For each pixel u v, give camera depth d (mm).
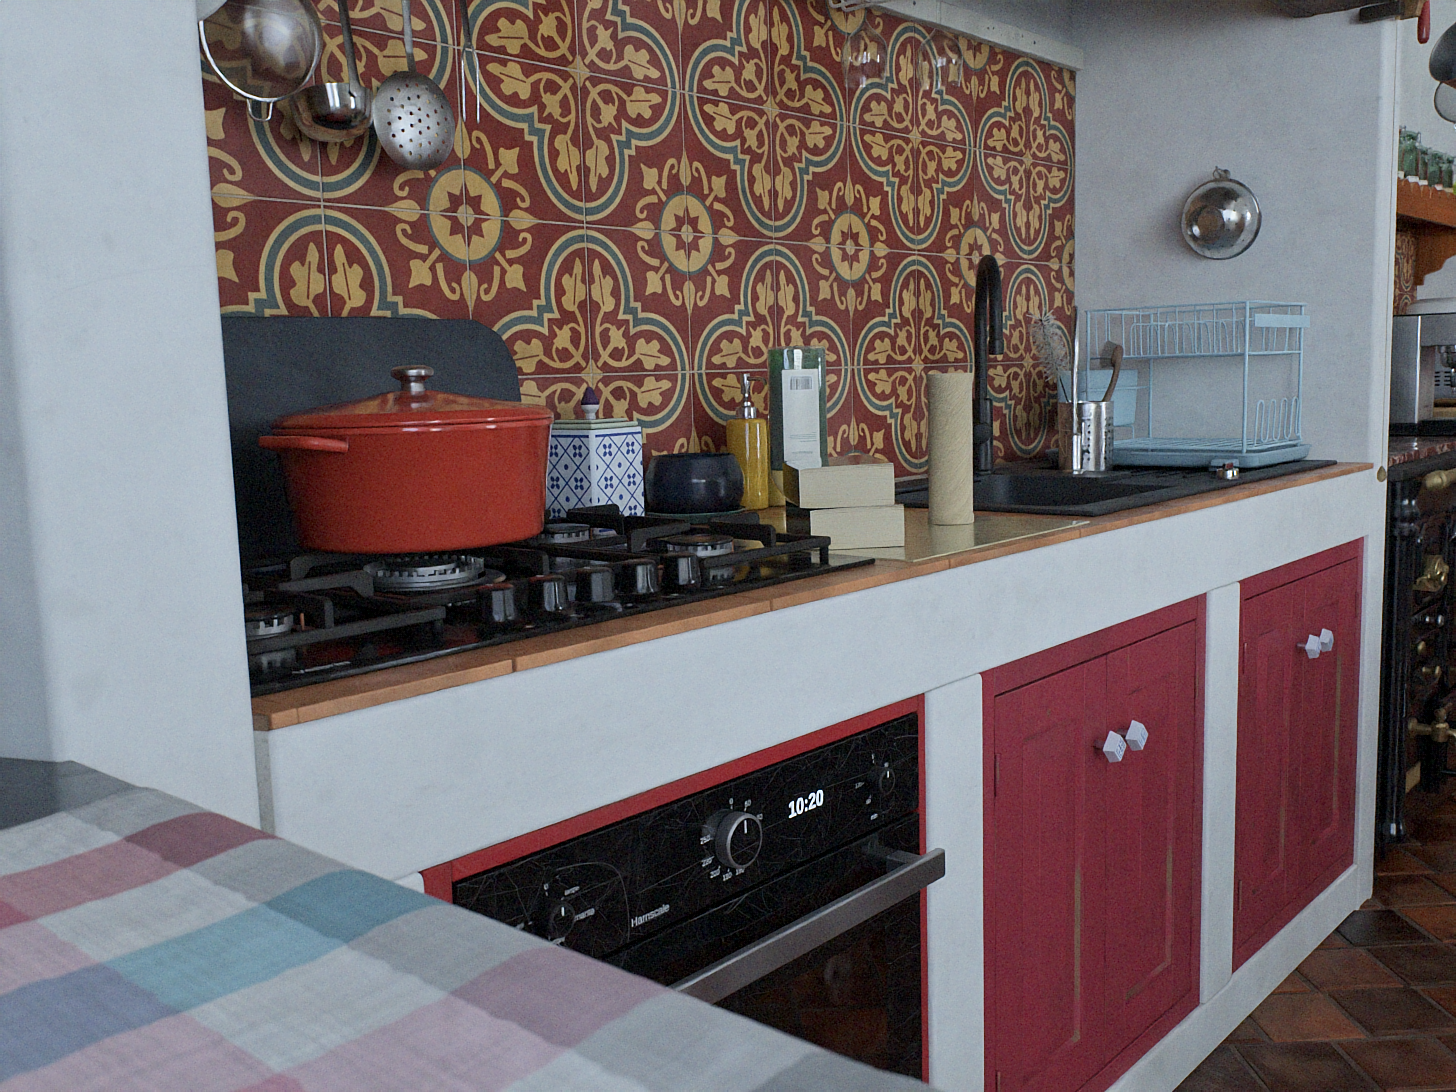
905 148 2348
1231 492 2022
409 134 1498
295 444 1163
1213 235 2567
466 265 1662
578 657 1034
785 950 1178
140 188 755
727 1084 376
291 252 1484
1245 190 2557
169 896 534
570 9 1760
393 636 1044
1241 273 2615
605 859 1071
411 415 1182
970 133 2501
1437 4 4591
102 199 740
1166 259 2710
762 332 2092
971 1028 1517
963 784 1469
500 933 481
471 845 963
